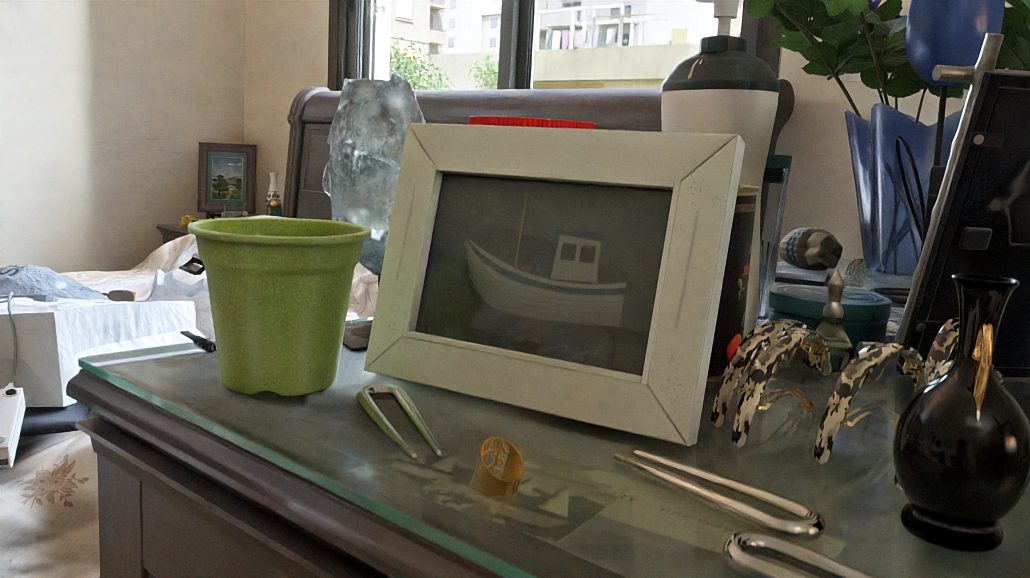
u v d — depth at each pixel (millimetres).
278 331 432
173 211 3403
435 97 2604
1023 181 515
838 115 1938
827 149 1961
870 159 1899
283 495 360
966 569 310
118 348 1294
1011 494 297
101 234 3208
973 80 500
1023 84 490
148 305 1372
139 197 3294
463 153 479
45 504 959
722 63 611
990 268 538
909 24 866
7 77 2902
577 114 2222
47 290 1696
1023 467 296
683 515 343
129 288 2286
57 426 1053
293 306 431
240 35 3508
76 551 953
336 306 450
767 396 428
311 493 355
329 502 347
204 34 3394
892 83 1101
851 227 1939
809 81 1976
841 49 1048
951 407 302
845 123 1929
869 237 1914
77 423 505
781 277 987
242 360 438
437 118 2565
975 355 302
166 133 3337
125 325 1310
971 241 522
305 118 2996
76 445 1015
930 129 1812
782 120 1932
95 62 3105
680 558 307
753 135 607
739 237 518
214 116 3474
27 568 916
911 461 309
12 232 2982
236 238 412
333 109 2905
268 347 434
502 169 464
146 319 1370
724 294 518
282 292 427
